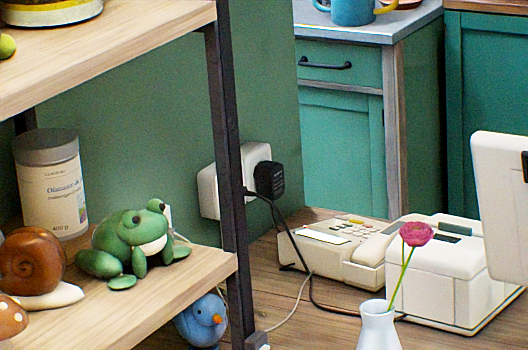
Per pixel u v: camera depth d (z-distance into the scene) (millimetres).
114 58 1441
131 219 1620
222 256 1694
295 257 2264
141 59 2084
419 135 3966
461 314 2015
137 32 1479
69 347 1505
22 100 1329
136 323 1547
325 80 3921
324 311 2140
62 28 1514
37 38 1484
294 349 2036
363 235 2275
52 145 1732
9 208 1879
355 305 2152
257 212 2437
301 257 2248
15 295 1593
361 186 4014
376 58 3807
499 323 2067
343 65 3841
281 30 2418
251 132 2381
